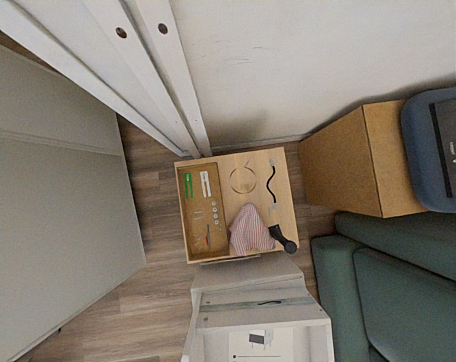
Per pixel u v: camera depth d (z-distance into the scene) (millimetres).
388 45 345
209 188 538
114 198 828
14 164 521
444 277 539
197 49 288
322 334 378
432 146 498
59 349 1002
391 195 547
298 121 737
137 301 1015
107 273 713
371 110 558
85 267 640
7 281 456
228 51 302
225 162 549
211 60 317
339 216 975
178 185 545
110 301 1015
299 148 1041
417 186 519
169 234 1032
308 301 413
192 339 330
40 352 1001
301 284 479
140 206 1039
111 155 869
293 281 479
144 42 261
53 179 608
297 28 275
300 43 307
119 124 1061
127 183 927
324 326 367
